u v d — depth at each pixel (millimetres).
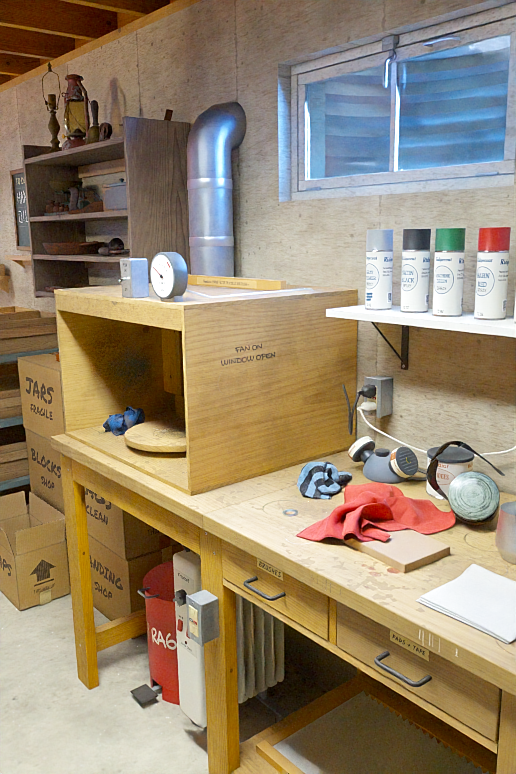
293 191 2193
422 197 1765
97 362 2276
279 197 2176
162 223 2463
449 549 1376
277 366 1825
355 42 1876
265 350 1790
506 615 1151
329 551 1405
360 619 1275
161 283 1684
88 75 2982
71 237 3179
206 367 1680
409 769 1720
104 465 1967
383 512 1482
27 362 3058
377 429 1870
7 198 3887
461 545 1422
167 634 2250
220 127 2191
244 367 1755
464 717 1121
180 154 2465
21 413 3317
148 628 2324
